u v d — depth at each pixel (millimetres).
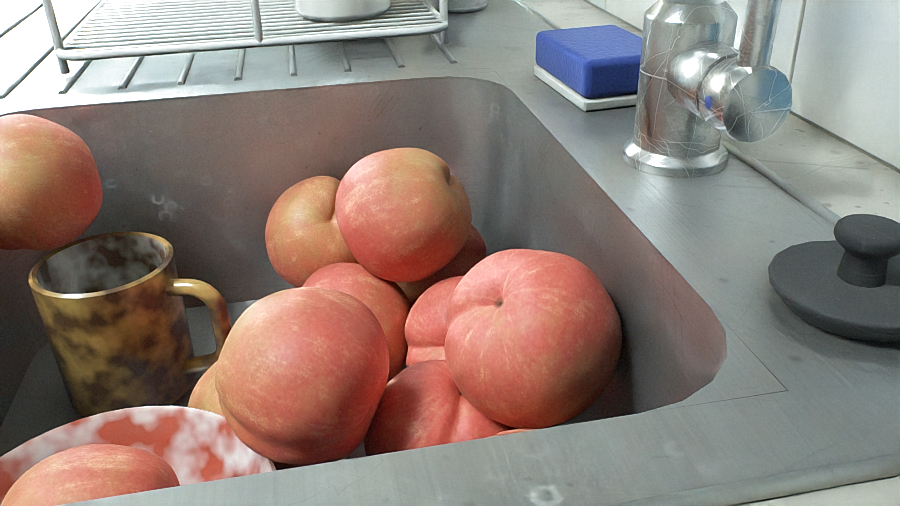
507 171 554
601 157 422
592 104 486
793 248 304
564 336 334
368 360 351
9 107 526
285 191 549
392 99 567
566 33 537
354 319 358
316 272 495
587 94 483
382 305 474
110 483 324
